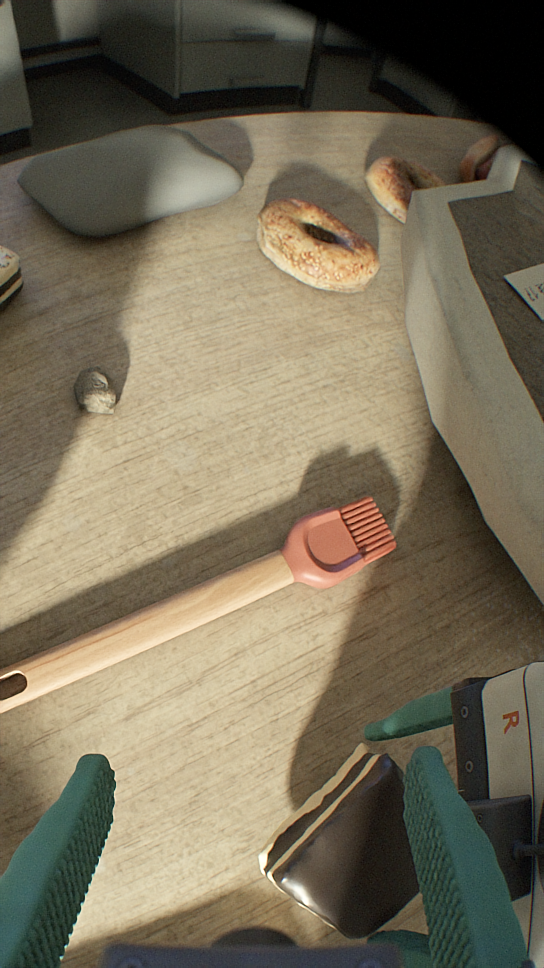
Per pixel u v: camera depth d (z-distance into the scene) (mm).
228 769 292
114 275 359
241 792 289
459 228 204
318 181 370
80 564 320
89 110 1489
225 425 328
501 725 150
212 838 286
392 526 307
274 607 305
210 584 298
